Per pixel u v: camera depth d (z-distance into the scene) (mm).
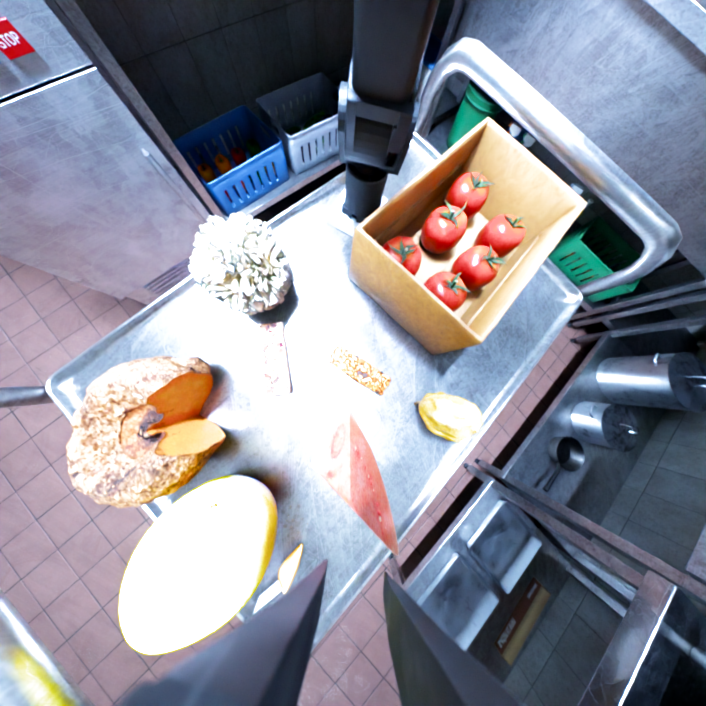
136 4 598
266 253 178
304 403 232
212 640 826
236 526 137
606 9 578
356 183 210
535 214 253
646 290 1183
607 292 1057
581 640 721
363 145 160
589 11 598
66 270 582
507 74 208
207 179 889
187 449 160
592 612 751
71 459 135
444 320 183
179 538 123
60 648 763
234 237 159
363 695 855
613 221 1132
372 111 133
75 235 540
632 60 600
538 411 1181
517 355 276
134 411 160
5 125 360
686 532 740
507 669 764
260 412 225
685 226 726
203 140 848
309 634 59
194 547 121
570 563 890
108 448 149
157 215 638
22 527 810
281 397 230
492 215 289
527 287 297
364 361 232
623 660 372
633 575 448
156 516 189
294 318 247
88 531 836
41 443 866
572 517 623
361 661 876
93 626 786
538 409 1183
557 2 625
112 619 797
